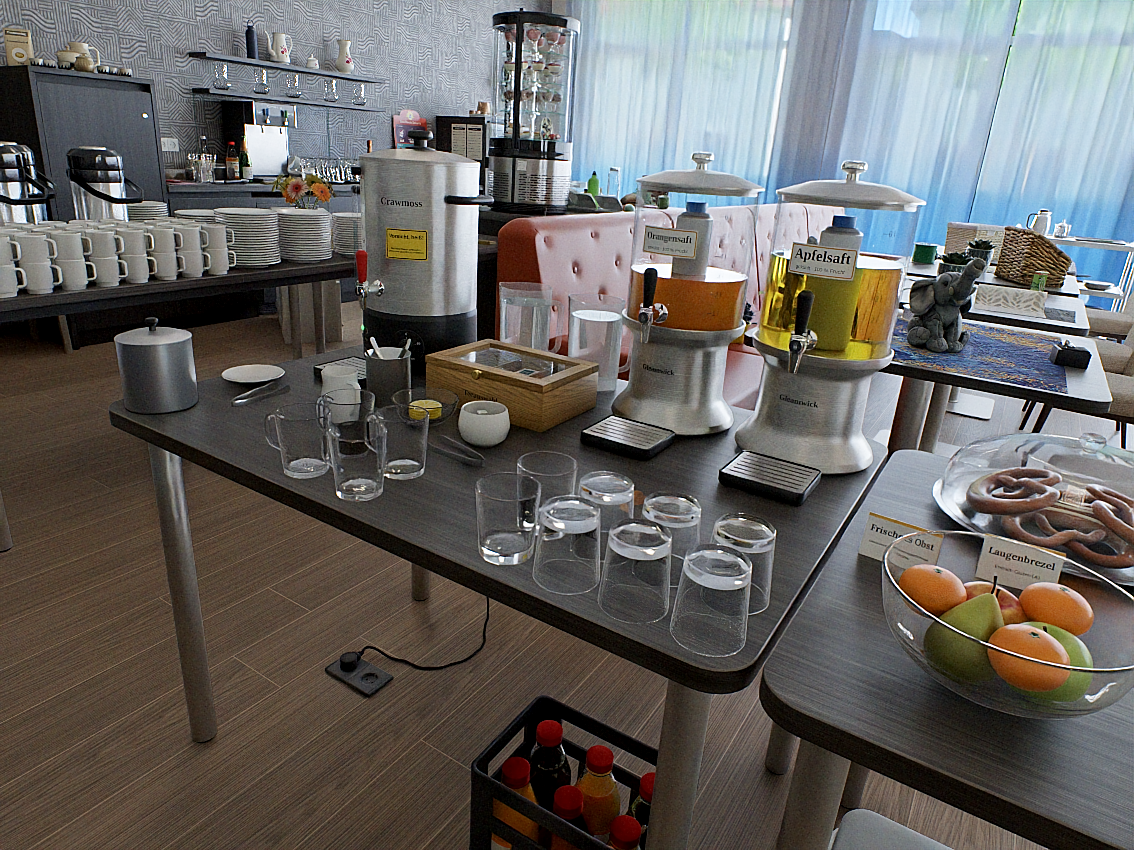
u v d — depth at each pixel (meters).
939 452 3.387
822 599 0.822
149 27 4.585
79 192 2.528
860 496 1.098
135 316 4.361
